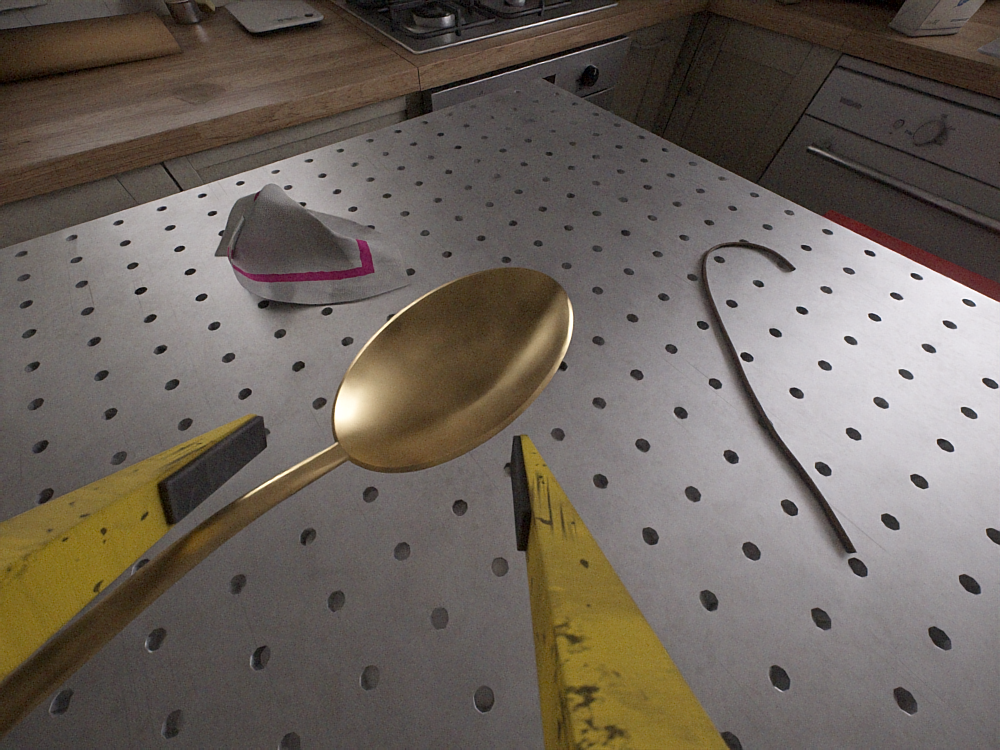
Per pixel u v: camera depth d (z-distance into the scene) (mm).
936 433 312
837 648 233
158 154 588
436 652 232
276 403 327
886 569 257
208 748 209
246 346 362
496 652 232
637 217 474
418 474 293
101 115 601
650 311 386
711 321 379
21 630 52
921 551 263
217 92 649
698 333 370
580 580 55
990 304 391
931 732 213
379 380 114
